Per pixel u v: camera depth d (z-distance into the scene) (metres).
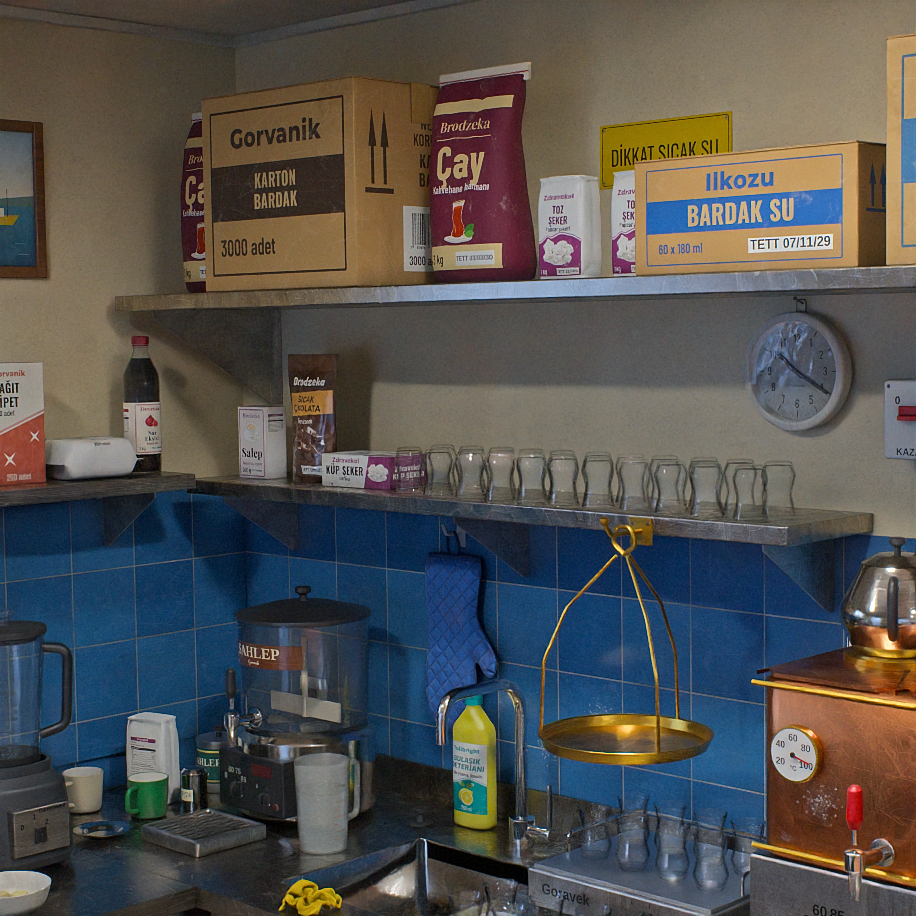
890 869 2.295
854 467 2.784
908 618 2.401
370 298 3.004
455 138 3.016
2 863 3.002
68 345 3.507
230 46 3.750
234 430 3.815
